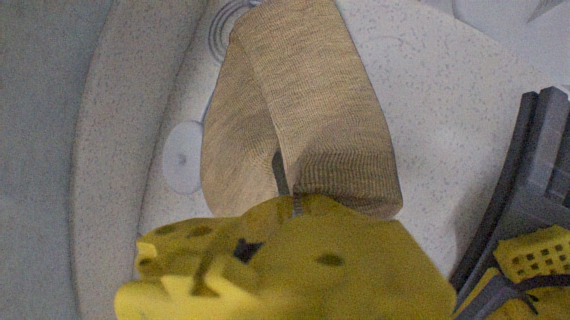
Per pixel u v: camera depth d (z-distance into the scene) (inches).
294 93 6.94
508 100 5.49
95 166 6.83
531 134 4.53
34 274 5.81
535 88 5.08
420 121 6.52
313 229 1.98
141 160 8.90
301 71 6.84
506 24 15.33
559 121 3.83
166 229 2.38
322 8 6.22
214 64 8.28
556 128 3.89
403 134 6.72
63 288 7.31
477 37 5.58
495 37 16.05
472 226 6.23
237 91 7.69
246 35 6.68
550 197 4.08
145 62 7.02
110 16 5.24
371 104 6.45
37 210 5.60
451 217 6.45
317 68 6.75
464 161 6.19
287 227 2.08
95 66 5.53
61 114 5.54
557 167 4.02
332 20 6.33
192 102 8.69
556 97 3.80
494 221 5.45
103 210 7.81
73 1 4.27
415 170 6.70
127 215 9.23
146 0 5.74
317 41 6.56
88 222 7.23
